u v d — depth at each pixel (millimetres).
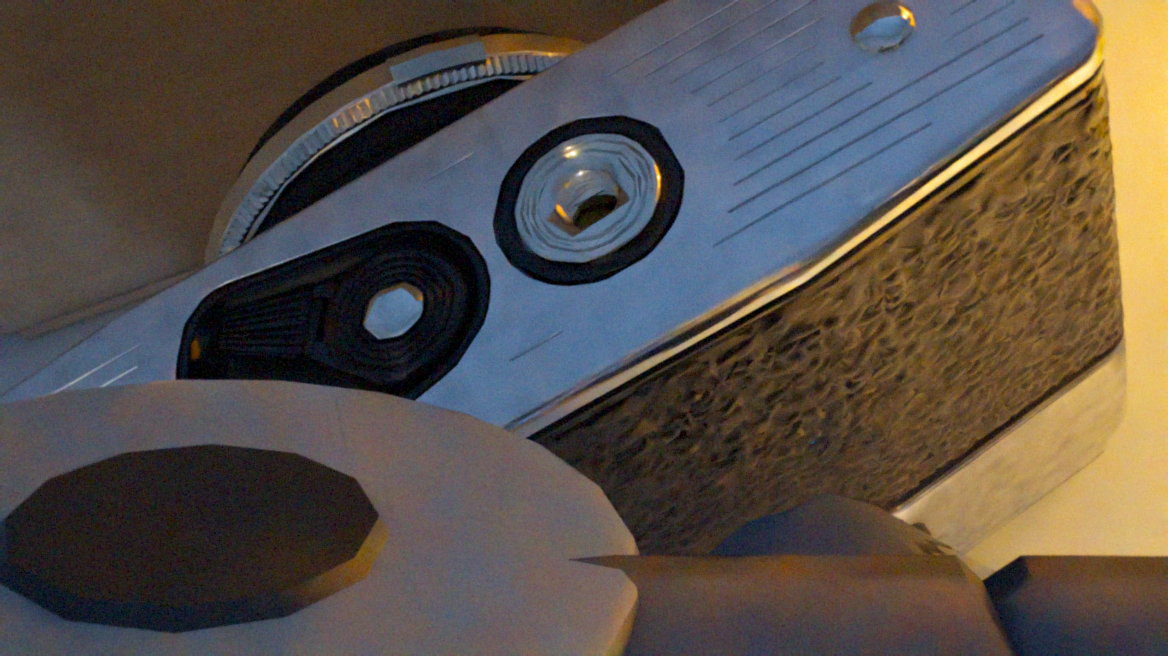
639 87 137
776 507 155
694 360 129
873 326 136
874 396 145
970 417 160
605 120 137
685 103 135
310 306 139
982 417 161
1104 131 135
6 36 199
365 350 134
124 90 210
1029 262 143
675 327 124
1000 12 128
